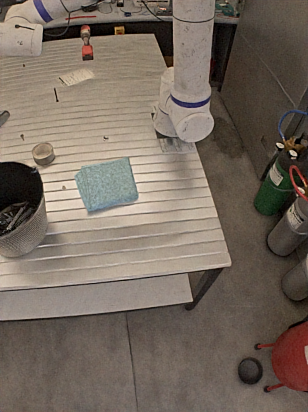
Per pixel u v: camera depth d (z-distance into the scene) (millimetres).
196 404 1473
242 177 2291
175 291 1572
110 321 1706
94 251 1111
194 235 1157
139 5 2173
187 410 1456
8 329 1649
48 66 1766
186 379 1545
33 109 1530
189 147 1367
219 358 1606
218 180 2266
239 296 1800
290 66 1595
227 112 2705
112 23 2142
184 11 747
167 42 2843
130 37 1990
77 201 1223
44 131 1437
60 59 1812
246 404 1468
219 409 1457
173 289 1577
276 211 2062
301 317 1727
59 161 1334
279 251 1901
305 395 1478
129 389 1511
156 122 1374
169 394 1501
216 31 2807
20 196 1174
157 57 1837
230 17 2160
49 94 1601
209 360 1600
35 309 1494
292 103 1656
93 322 1699
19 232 917
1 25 693
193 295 1527
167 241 1140
